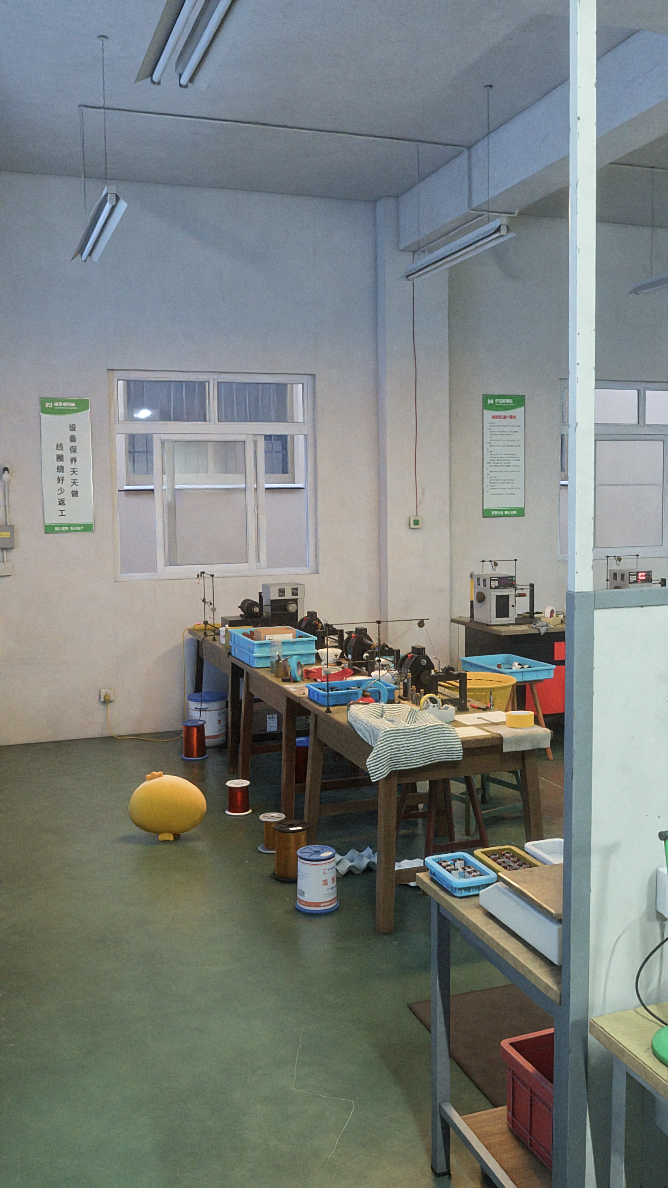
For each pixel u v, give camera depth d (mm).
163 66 3178
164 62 3149
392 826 3939
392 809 3938
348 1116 2772
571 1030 1837
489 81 5339
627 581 7196
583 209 1706
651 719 1840
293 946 3833
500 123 5959
